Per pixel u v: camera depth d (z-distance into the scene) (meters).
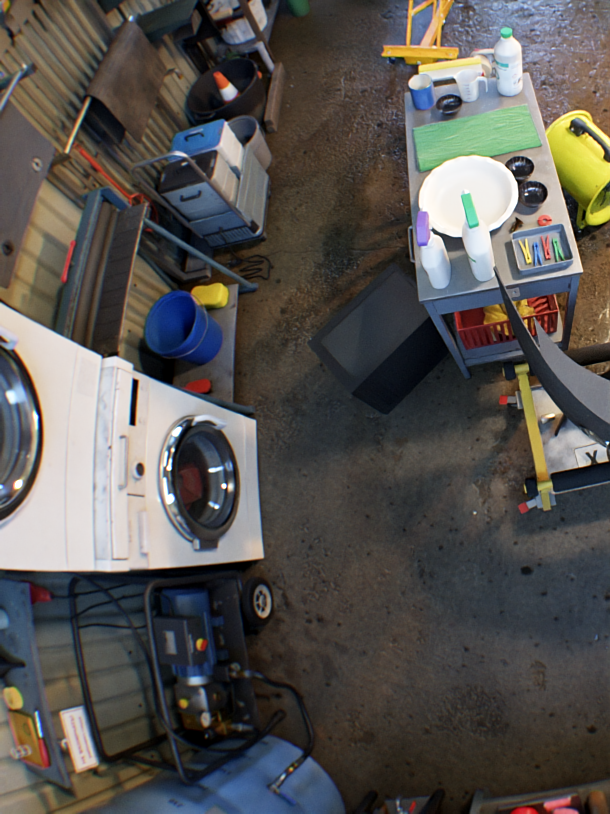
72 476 0.877
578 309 2.185
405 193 2.458
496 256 1.332
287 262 2.290
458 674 1.542
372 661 1.550
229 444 1.614
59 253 1.407
